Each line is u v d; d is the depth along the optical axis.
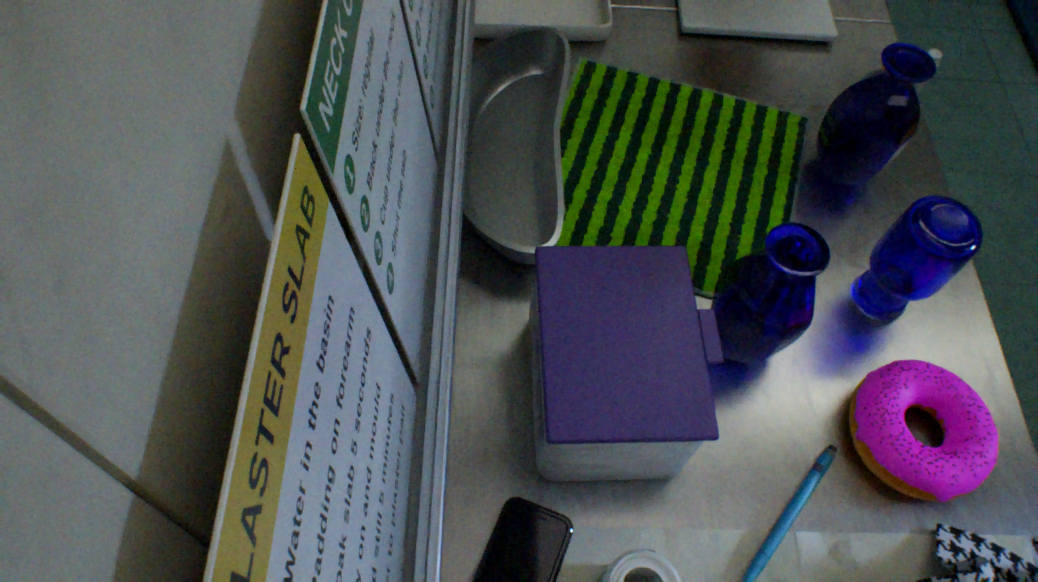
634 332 0.506
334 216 0.267
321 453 0.247
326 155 0.259
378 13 0.337
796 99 0.748
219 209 0.231
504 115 0.716
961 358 0.613
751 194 0.683
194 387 0.217
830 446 0.564
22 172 0.132
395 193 0.365
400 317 0.371
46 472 0.143
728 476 0.555
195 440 0.219
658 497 0.545
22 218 0.133
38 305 0.139
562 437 0.468
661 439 0.471
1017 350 1.516
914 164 0.714
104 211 0.162
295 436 0.224
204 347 0.223
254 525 0.193
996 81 1.899
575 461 0.504
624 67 0.758
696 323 0.512
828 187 0.695
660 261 0.535
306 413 0.234
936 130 1.804
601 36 0.764
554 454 0.496
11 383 0.132
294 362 0.224
